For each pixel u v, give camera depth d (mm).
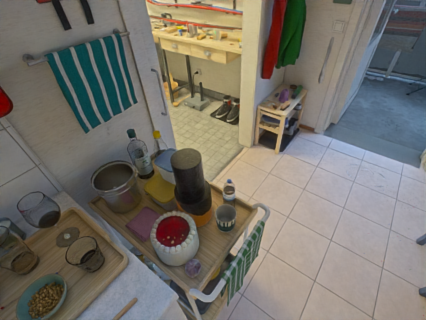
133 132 936
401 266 1485
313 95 2315
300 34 1815
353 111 2828
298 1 1663
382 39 3100
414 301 1342
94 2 726
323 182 2020
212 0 2361
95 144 930
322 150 2323
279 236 1667
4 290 624
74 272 651
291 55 1915
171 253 729
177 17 2754
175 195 825
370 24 1919
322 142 2415
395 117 2707
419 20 2782
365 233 1658
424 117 2689
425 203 1826
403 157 2206
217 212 856
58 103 758
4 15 578
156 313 578
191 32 2264
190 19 2661
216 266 773
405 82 3351
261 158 2268
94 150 937
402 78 3448
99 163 981
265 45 1788
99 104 812
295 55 1906
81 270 655
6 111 629
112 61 790
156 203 993
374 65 3508
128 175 1004
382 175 2054
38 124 734
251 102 2020
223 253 804
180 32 2305
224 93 3028
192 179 734
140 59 930
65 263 668
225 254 804
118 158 1055
